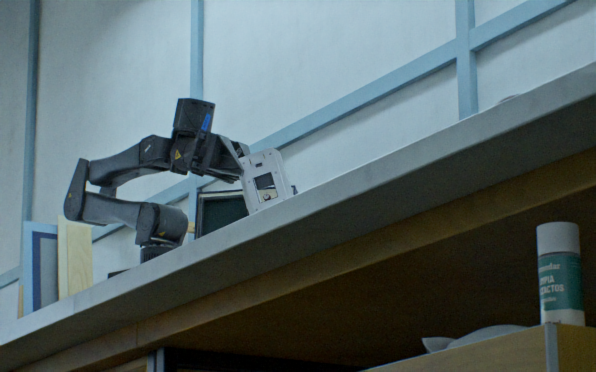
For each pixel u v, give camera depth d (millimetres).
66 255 4713
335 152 3790
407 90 3564
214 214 3403
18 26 5779
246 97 4213
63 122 5285
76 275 4697
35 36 5582
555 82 1851
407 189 2159
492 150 1991
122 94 4907
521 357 1927
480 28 3330
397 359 3154
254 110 4165
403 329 2856
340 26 3852
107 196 3067
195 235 3390
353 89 3761
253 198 2728
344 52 3819
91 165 3088
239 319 2759
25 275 4714
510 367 1942
